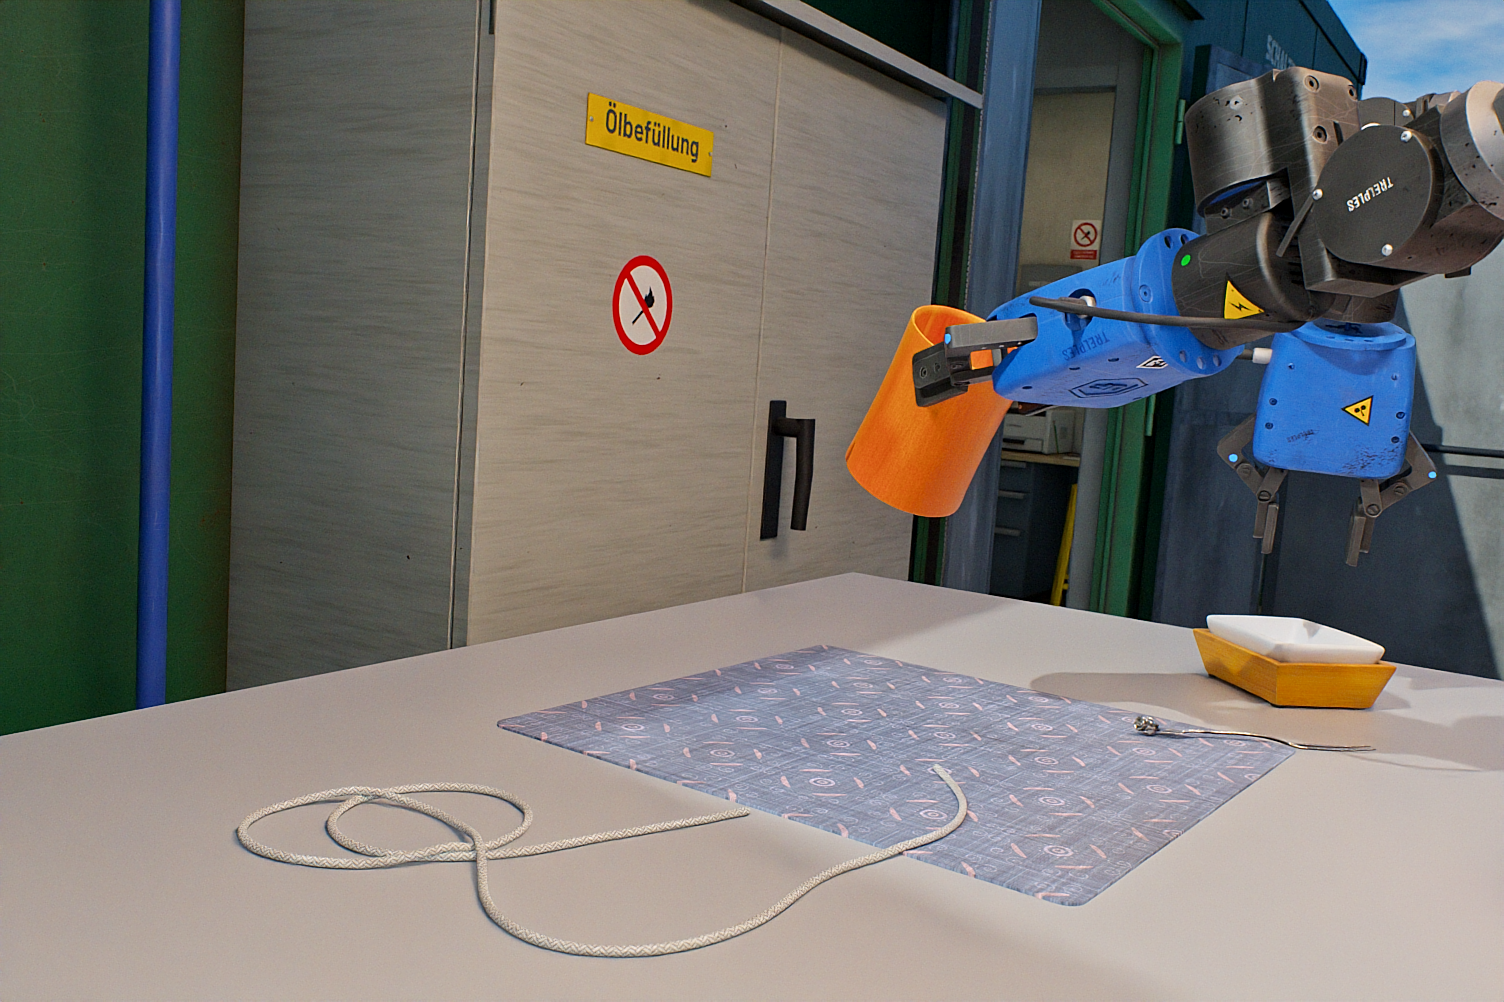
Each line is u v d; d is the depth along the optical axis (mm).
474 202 1127
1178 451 3908
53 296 1141
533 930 528
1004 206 2452
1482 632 5176
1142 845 669
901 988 501
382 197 1181
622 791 701
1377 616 5351
